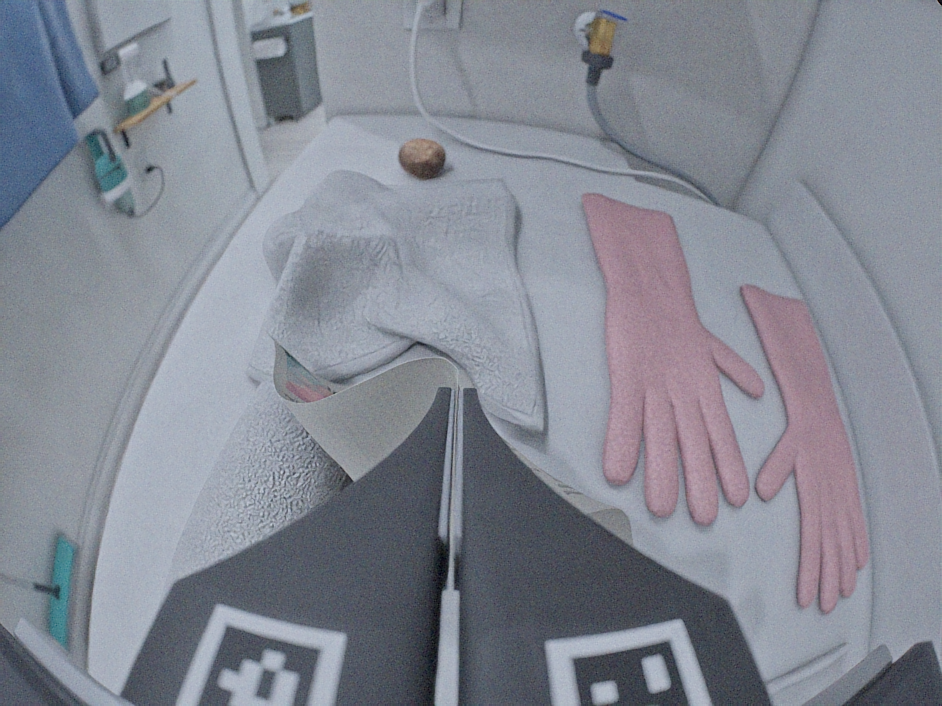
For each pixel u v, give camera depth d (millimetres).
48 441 653
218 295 272
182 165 1132
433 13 311
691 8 262
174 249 1231
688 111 391
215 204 1436
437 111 459
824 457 215
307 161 385
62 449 715
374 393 124
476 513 60
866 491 202
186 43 832
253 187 1703
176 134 1028
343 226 288
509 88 419
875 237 215
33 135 346
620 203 350
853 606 148
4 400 472
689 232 358
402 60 393
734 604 169
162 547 168
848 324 256
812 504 192
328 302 254
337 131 430
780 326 281
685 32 294
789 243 352
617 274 289
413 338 234
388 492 63
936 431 133
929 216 131
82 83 437
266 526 137
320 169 374
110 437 955
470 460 74
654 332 265
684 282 293
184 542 129
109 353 948
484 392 227
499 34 354
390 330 239
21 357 541
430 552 52
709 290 311
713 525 199
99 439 902
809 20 191
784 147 347
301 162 384
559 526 56
